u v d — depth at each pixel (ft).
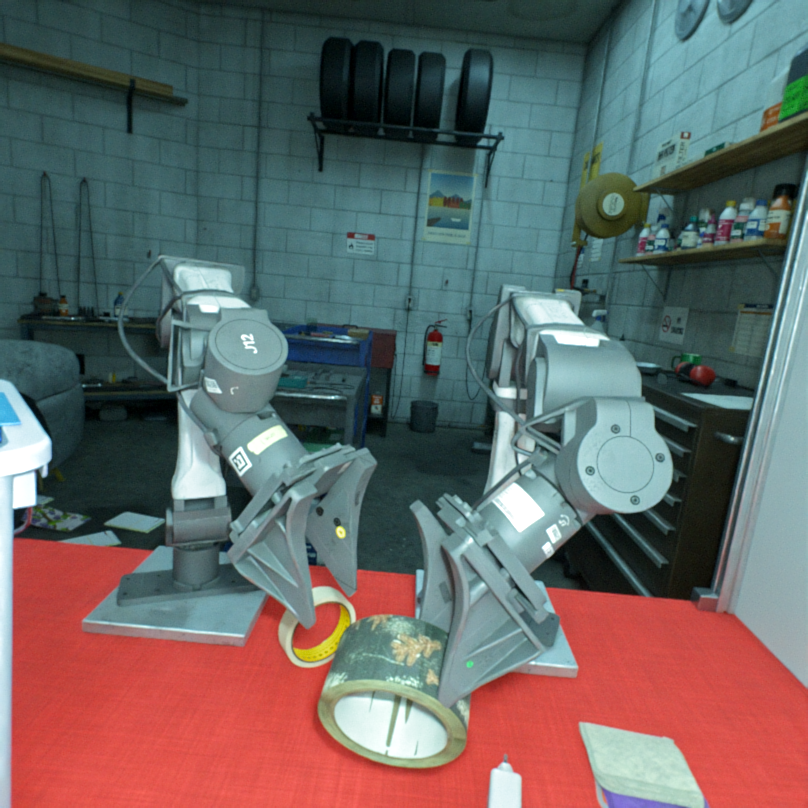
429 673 1.269
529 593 1.222
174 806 1.571
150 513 9.223
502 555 1.193
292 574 1.376
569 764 1.839
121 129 14.286
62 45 13.310
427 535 1.382
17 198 13.516
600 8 13.056
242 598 2.515
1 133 13.094
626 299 10.936
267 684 2.075
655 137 10.244
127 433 13.484
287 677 2.121
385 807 1.626
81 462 11.264
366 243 15.856
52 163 13.713
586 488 1.056
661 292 9.310
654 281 9.791
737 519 2.767
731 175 7.681
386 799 1.652
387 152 15.369
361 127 13.857
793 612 2.455
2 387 1.703
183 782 1.647
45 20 13.050
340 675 1.293
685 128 9.139
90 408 14.439
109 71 12.952
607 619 2.718
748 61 7.550
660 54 10.332
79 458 11.481
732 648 2.573
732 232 6.613
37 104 13.315
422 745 1.401
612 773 1.734
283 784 1.670
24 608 2.390
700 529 5.200
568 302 1.946
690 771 1.855
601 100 13.412
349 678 1.264
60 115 13.585
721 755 1.935
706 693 2.248
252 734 1.842
